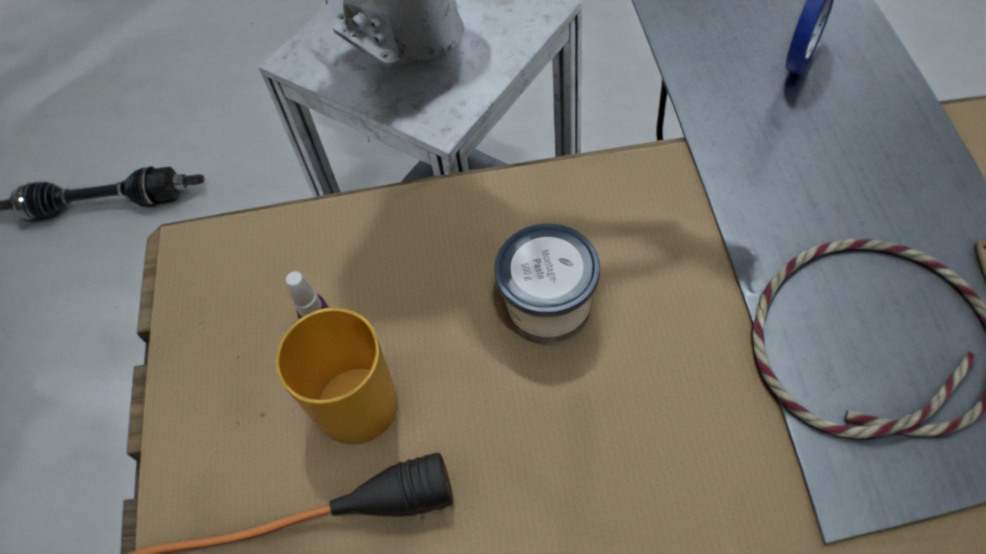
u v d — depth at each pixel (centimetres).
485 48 126.4
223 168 210.6
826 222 82.7
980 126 89.0
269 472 73.4
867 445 69.4
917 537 65.1
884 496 66.8
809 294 78.3
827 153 87.6
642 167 89.2
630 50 222.4
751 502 68.3
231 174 209.1
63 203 203.2
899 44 96.4
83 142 221.1
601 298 80.6
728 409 73.2
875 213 82.8
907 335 74.9
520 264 74.2
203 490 72.8
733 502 68.5
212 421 76.6
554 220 86.2
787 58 89.1
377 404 69.8
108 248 199.4
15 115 230.7
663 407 73.9
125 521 72.2
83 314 189.0
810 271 79.7
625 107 210.8
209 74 231.3
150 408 77.8
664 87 99.8
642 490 69.8
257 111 221.0
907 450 68.8
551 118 210.6
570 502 69.8
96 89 233.0
